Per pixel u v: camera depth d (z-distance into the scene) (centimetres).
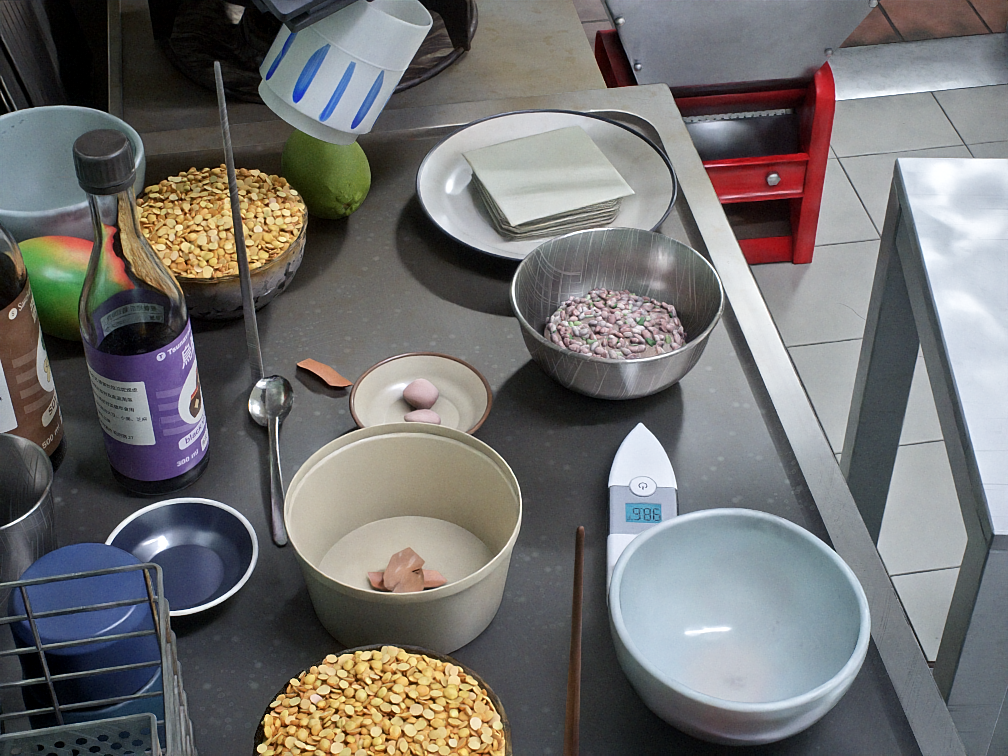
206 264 106.2
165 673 67.0
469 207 118.5
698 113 230.5
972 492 105.0
